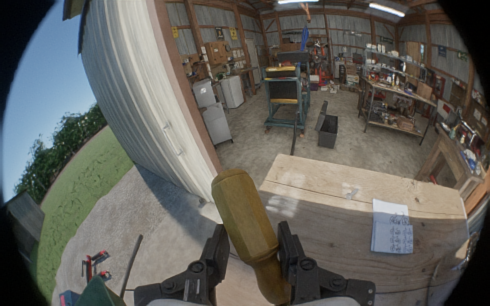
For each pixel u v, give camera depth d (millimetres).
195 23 2161
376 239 249
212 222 1350
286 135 2262
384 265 187
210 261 69
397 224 250
